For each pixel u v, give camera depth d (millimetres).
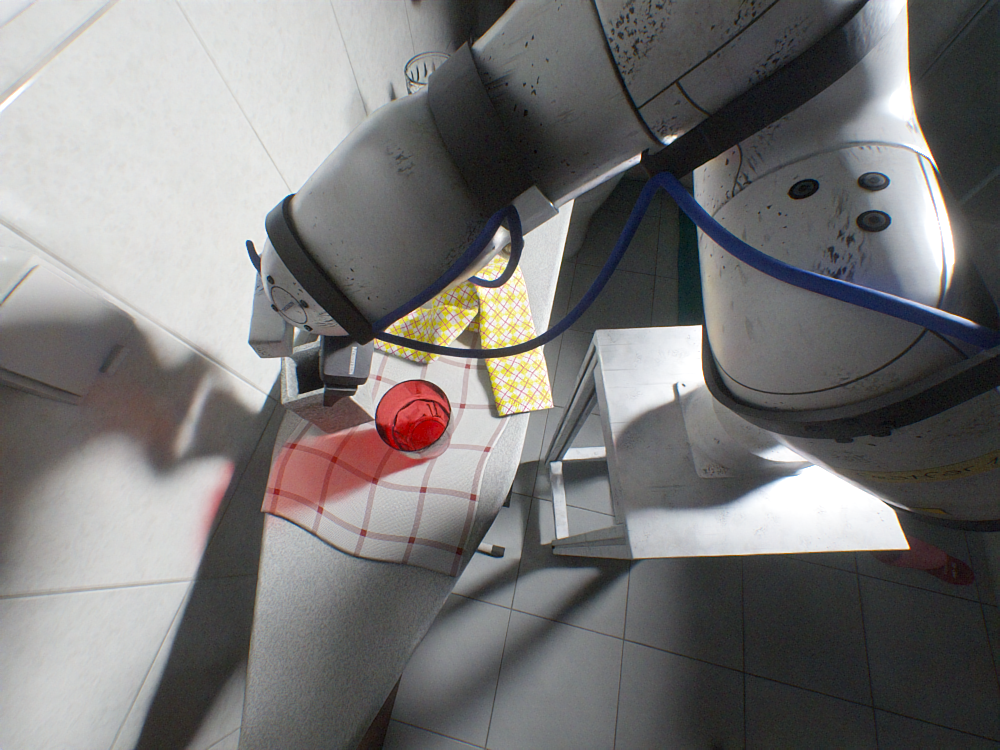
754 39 118
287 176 528
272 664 415
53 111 287
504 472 489
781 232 135
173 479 447
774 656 1109
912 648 1107
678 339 558
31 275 254
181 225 398
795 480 476
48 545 339
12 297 247
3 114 263
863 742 1029
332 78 577
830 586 1174
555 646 1134
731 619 1147
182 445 450
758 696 1074
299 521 471
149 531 431
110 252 341
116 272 348
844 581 1178
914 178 126
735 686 1084
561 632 1147
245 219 474
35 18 269
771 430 154
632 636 1138
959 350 112
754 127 138
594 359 583
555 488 1177
